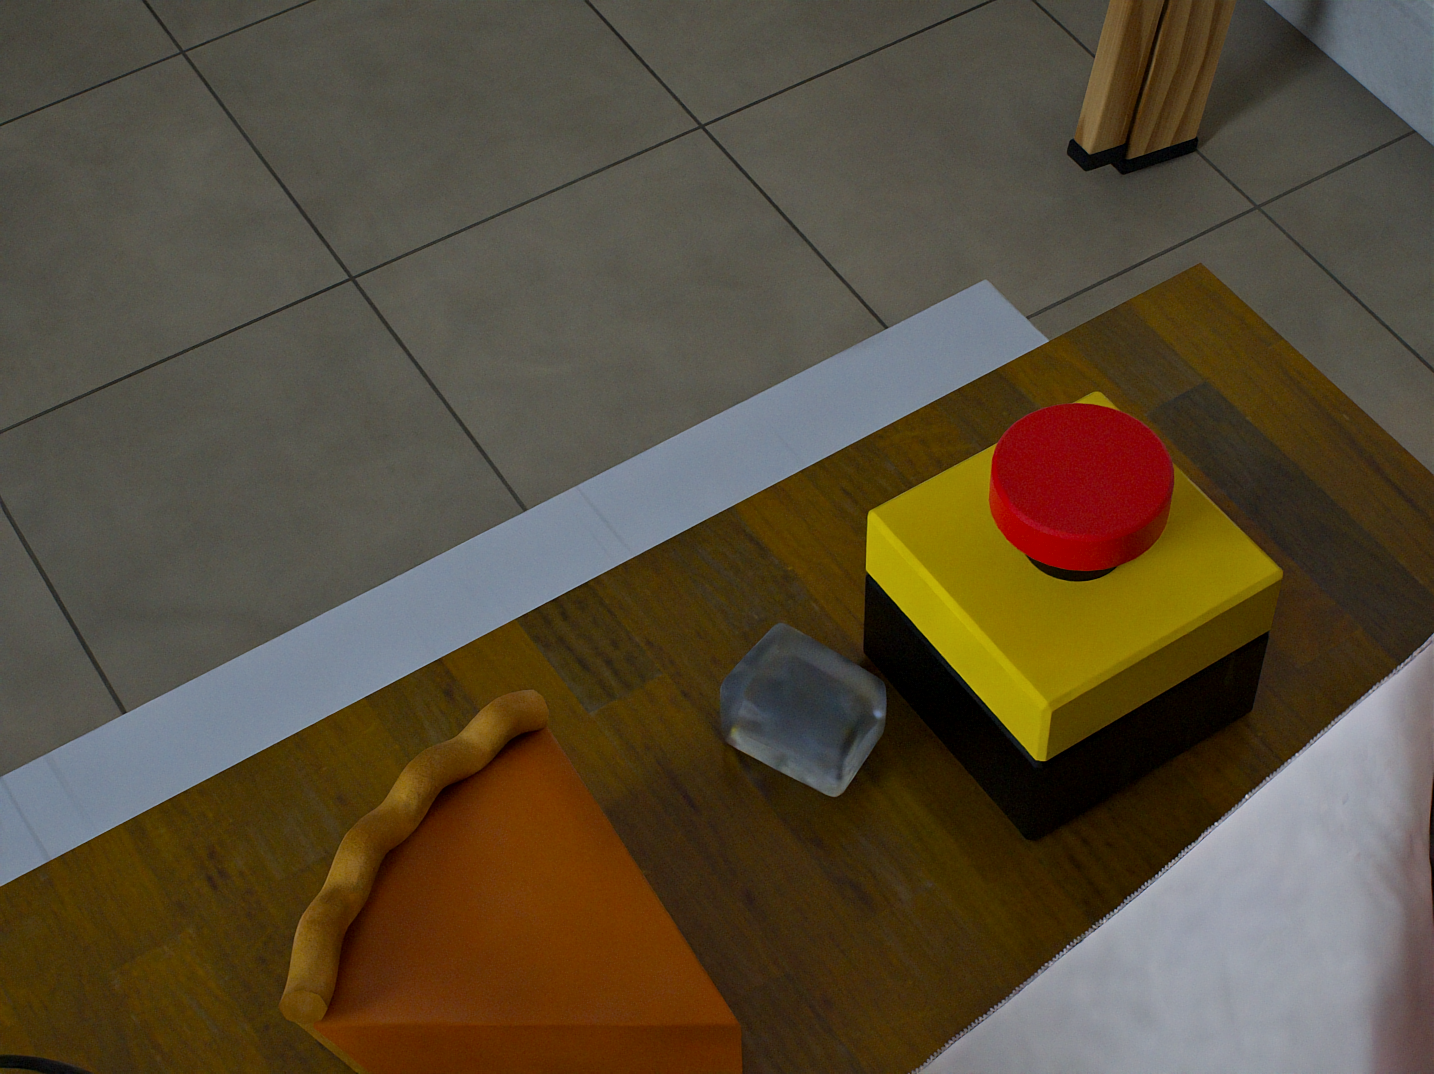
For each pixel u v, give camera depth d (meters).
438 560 0.680
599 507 0.690
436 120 2.104
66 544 1.841
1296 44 2.138
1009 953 0.601
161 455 1.891
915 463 0.693
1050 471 0.586
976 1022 0.582
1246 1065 0.554
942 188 2.043
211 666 1.773
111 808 0.635
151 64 2.154
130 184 2.067
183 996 0.599
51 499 1.867
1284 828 0.543
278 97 2.126
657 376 1.927
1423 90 2.041
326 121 2.107
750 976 0.599
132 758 0.643
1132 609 0.593
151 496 1.867
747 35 2.160
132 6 2.201
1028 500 0.581
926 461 0.693
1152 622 0.591
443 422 1.904
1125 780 0.624
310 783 0.634
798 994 0.596
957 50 2.143
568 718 0.644
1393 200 2.024
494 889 0.580
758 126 2.091
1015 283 1.978
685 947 0.570
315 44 2.165
